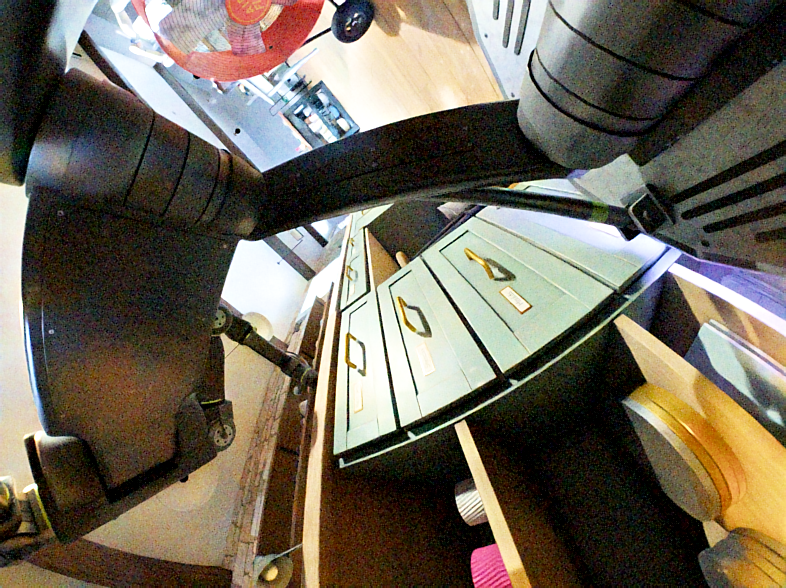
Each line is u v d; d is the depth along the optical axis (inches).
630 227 7.31
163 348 7.67
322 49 59.95
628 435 8.41
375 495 13.00
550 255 12.84
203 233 7.86
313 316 89.51
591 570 9.42
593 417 19.34
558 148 5.74
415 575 9.53
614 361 10.01
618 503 12.21
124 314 5.67
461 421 10.29
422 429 11.09
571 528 13.22
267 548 24.25
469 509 8.96
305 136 126.28
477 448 8.95
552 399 11.98
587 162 5.66
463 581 11.26
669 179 5.29
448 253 21.42
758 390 3.68
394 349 16.30
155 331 7.11
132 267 5.54
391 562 9.41
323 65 78.01
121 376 5.92
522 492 9.98
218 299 9.95
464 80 23.39
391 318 19.39
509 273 14.54
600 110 3.71
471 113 7.44
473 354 11.84
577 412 16.03
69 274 3.58
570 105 4.18
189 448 10.16
